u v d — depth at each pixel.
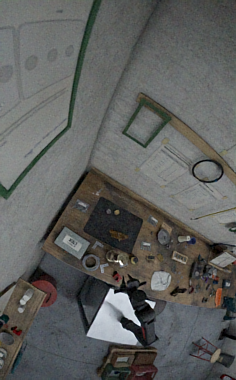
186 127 0.507
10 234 0.334
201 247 1.244
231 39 0.185
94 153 0.932
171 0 0.162
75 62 0.174
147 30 0.273
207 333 1.685
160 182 0.884
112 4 0.114
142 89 0.468
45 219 0.700
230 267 1.317
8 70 0.088
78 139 0.502
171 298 0.942
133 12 0.167
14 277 0.561
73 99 0.254
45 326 1.115
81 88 0.272
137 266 0.962
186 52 0.289
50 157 0.360
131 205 1.131
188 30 0.227
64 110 0.259
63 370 0.859
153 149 0.699
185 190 0.835
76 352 1.064
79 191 1.020
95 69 0.260
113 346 1.203
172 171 0.760
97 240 0.938
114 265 0.911
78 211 0.965
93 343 1.195
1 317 0.384
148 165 0.808
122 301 0.857
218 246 1.265
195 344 1.458
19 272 0.632
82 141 0.568
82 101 0.325
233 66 0.248
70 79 0.199
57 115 0.247
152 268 0.994
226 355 1.238
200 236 1.223
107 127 0.705
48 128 0.247
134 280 0.544
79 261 0.843
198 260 1.173
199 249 1.226
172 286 0.988
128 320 0.729
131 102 0.535
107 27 0.163
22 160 0.223
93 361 1.054
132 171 0.921
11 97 0.117
